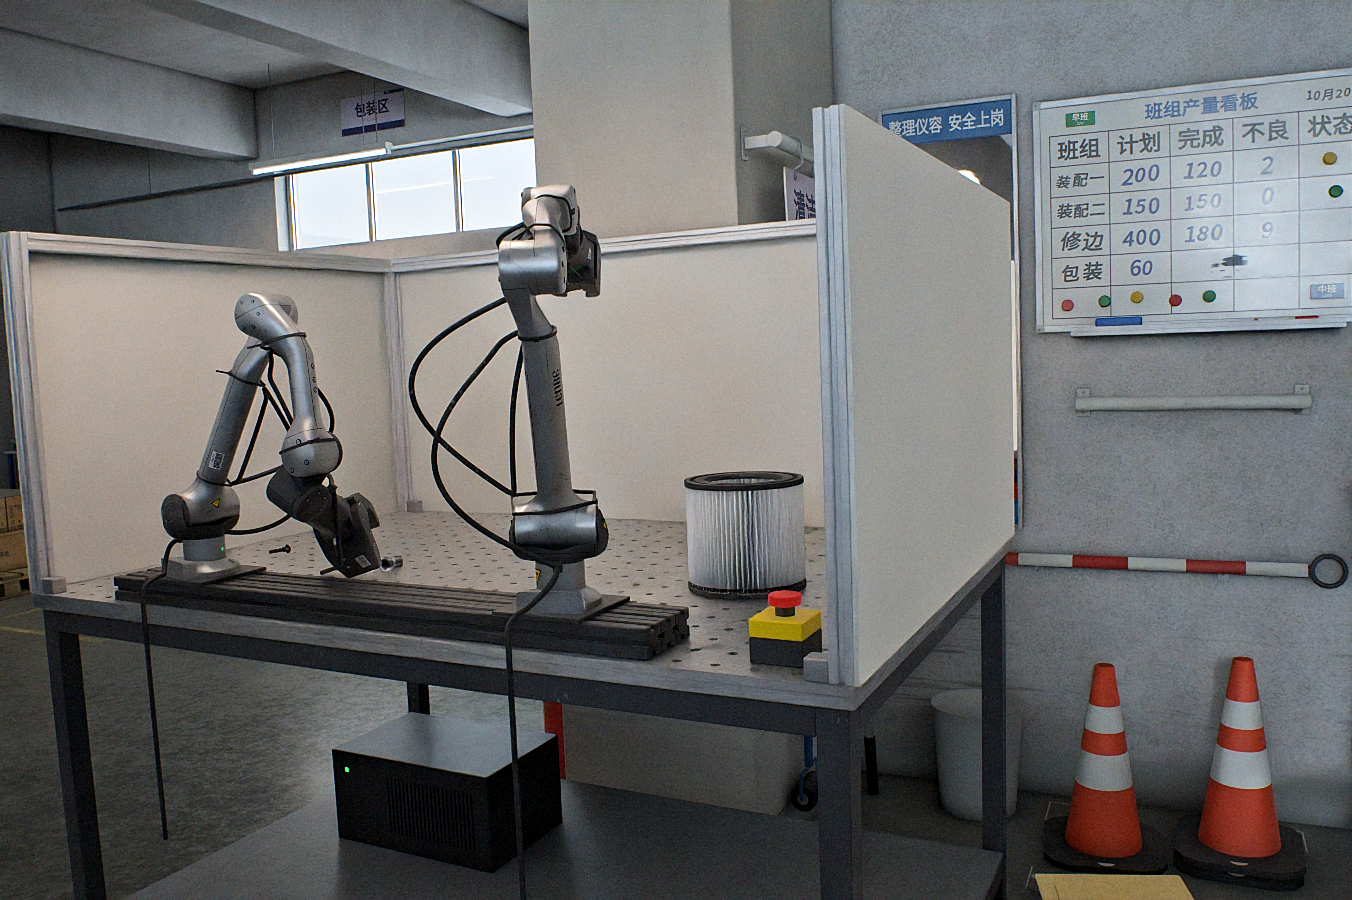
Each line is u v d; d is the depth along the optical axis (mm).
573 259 1595
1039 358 2780
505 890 2004
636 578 1801
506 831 2111
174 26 6322
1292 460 2551
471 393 2606
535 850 2166
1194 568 2639
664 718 2494
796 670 1253
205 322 2192
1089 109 2656
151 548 2082
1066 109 2679
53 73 6445
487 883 2034
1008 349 1985
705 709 1282
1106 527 2749
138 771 3284
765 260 2230
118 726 3712
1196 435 2637
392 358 2677
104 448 1991
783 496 1619
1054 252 2725
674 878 2027
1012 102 2731
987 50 2760
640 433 2404
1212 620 2661
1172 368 2646
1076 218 2695
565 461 1374
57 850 2742
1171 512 2679
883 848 2112
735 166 2293
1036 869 2463
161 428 2101
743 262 2253
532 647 1392
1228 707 2414
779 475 1710
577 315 2449
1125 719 2772
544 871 2074
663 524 2350
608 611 1410
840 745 1208
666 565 1900
